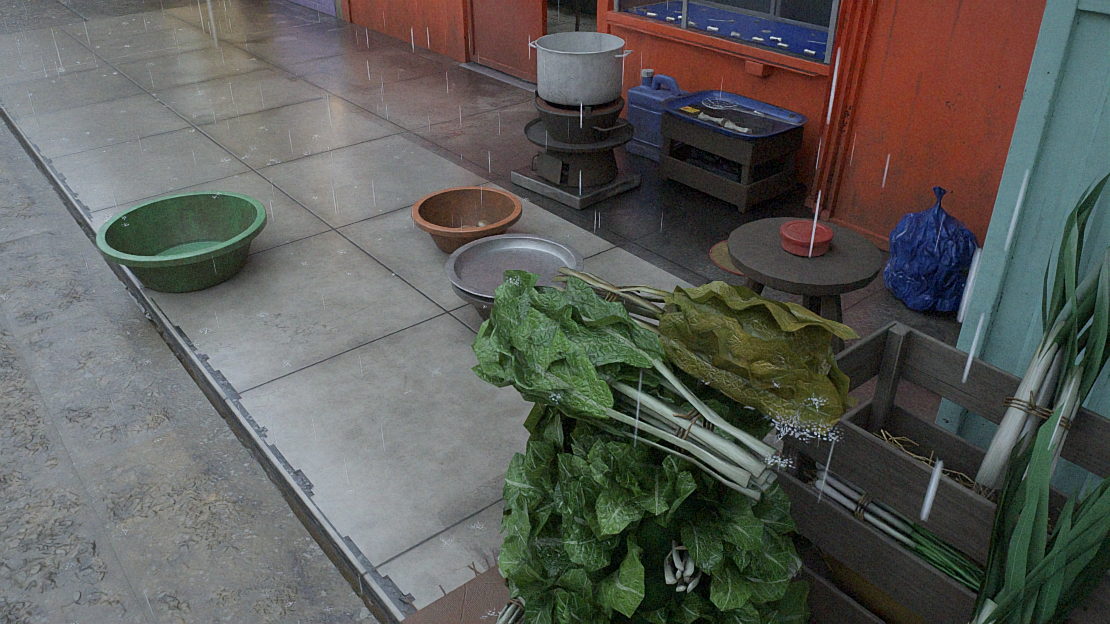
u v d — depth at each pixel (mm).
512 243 2114
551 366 901
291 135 3154
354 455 1608
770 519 1068
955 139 2100
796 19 3836
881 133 2253
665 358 895
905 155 2216
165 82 3792
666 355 978
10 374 1865
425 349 1917
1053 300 1088
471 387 1793
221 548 1423
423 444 1635
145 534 1451
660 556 978
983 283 1315
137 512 1496
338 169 2855
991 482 1061
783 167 2603
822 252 1645
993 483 1062
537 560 1051
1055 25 1111
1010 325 1326
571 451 1025
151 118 3353
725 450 811
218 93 3630
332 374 1836
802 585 1069
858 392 1767
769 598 1016
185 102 3527
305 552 1423
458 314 2046
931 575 1041
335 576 1379
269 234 2431
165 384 1837
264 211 2240
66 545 1431
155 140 3129
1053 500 1162
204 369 1854
